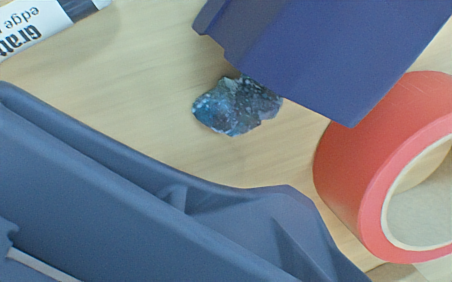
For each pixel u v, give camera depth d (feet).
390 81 0.591
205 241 0.260
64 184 0.237
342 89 0.578
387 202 0.832
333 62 0.554
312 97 0.574
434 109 0.800
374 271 1.167
